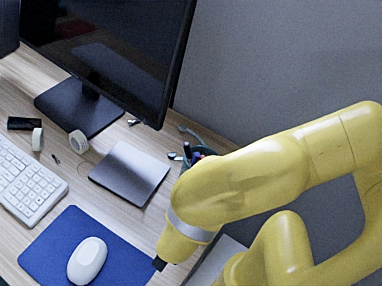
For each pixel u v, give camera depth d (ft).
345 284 1.451
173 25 2.131
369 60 2.266
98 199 2.543
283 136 1.416
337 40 2.319
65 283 2.029
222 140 3.237
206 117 3.308
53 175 2.515
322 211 3.219
